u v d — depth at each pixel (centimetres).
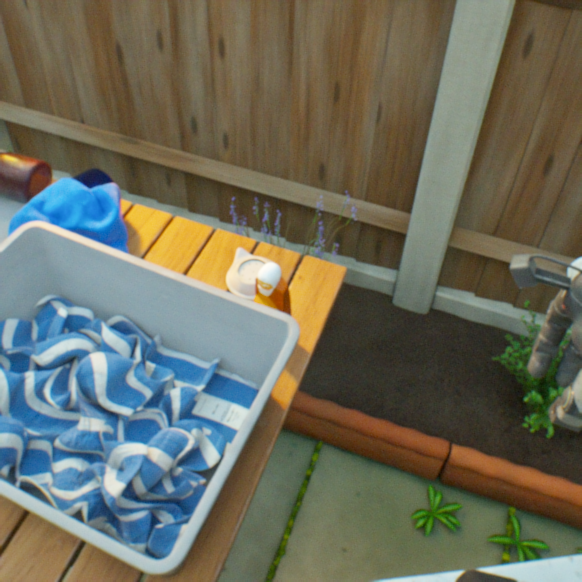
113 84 162.2
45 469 68.7
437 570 128.4
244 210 176.0
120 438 71.4
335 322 165.3
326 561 128.6
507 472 132.3
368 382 152.8
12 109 179.8
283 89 146.1
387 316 167.3
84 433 67.7
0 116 180.3
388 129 142.7
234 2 135.8
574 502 129.8
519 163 137.6
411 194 153.1
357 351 158.9
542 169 136.0
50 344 75.4
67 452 69.6
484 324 167.7
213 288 75.0
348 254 173.2
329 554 129.7
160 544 60.7
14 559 62.2
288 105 148.7
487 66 119.6
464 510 138.3
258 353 76.6
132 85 160.8
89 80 164.5
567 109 125.6
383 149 146.6
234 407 76.6
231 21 138.9
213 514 67.4
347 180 156.4
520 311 163.6
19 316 81.6
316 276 94.4
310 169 158.2
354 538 132.5
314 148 153.6
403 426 144.4
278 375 66.8
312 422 145.3
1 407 71.2
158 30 147.2
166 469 66.5
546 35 118.0
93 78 163.7
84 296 84.4
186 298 76.6
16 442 67.3
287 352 68.9
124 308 82.3
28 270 81.8
